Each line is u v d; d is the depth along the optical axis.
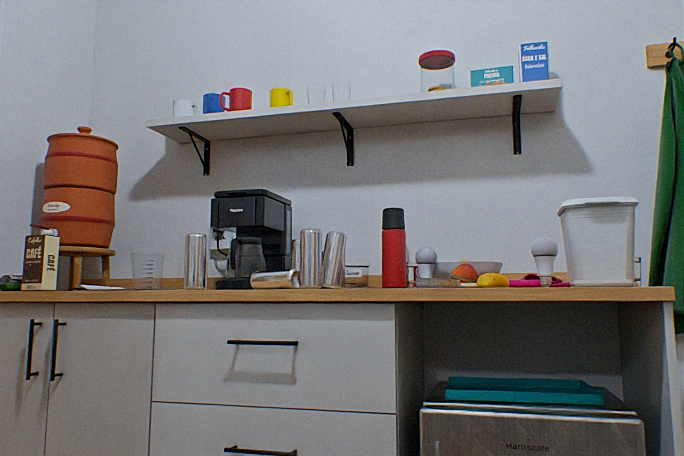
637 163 1.717
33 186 2.004
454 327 1.798
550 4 1.851
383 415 1.330
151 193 2.166
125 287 2.127
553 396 1.305
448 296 1.306
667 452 1.213
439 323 1.813
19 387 1.615
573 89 1.796
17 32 1.960
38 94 2.041
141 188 2.182
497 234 1.800
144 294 1.523
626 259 1.264
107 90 2.286
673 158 1.544
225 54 2.159
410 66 1.953
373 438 1.329
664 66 1.733
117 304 1.564
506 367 1.741
